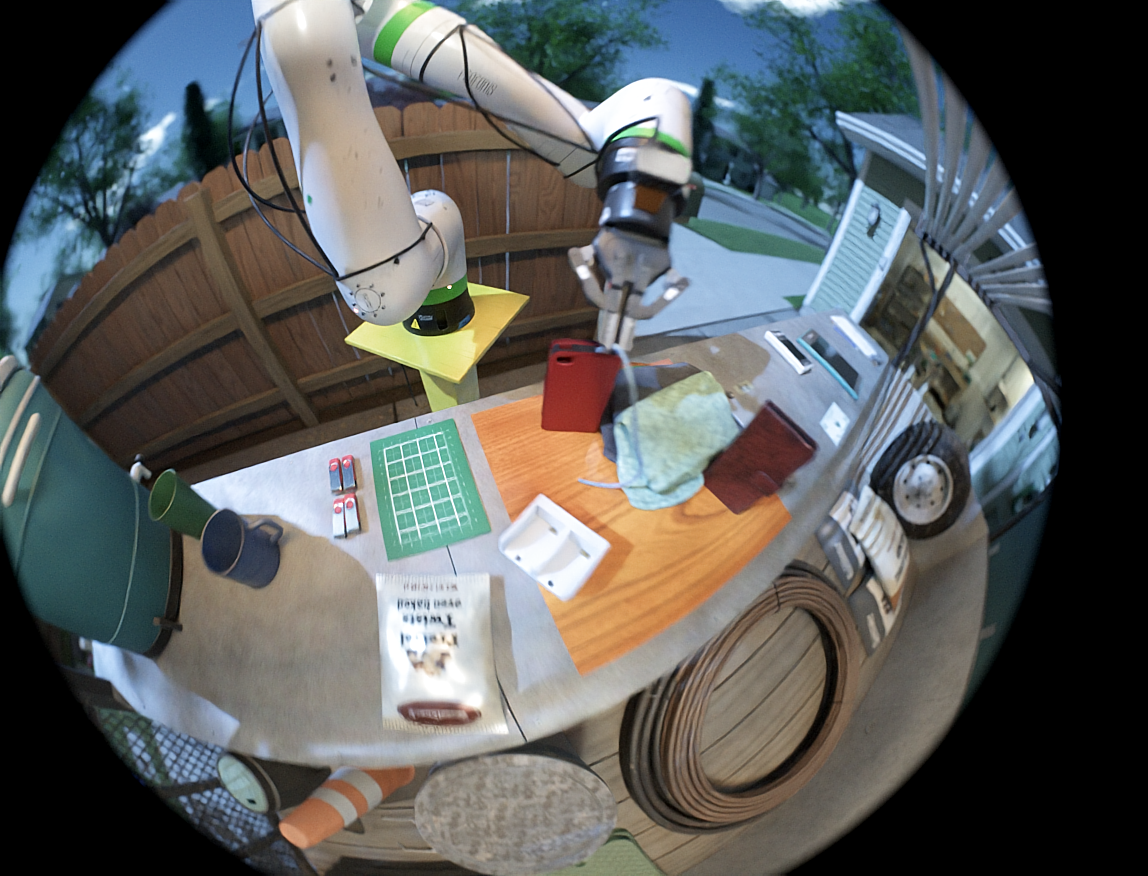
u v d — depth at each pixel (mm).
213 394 1153
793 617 579
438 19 155
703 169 19548
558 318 1808
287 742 122
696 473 364
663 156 158
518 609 282
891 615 366
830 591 500
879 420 832
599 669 236
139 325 632
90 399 513
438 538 328
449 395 716
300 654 211
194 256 673
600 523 348
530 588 298
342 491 352
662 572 305
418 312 523
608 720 476
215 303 873
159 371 846
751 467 299
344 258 261
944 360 1784
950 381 1799
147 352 739
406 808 246
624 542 332
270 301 1007
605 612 278
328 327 1286
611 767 371
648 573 305
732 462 321
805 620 559
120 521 130
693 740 325
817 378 557
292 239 905
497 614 278
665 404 366
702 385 387
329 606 259
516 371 1909
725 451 325
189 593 205
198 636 169
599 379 349
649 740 376
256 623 218
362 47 171
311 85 122
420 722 174
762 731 340
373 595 277
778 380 537
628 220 238
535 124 294
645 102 198
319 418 1605
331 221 228
